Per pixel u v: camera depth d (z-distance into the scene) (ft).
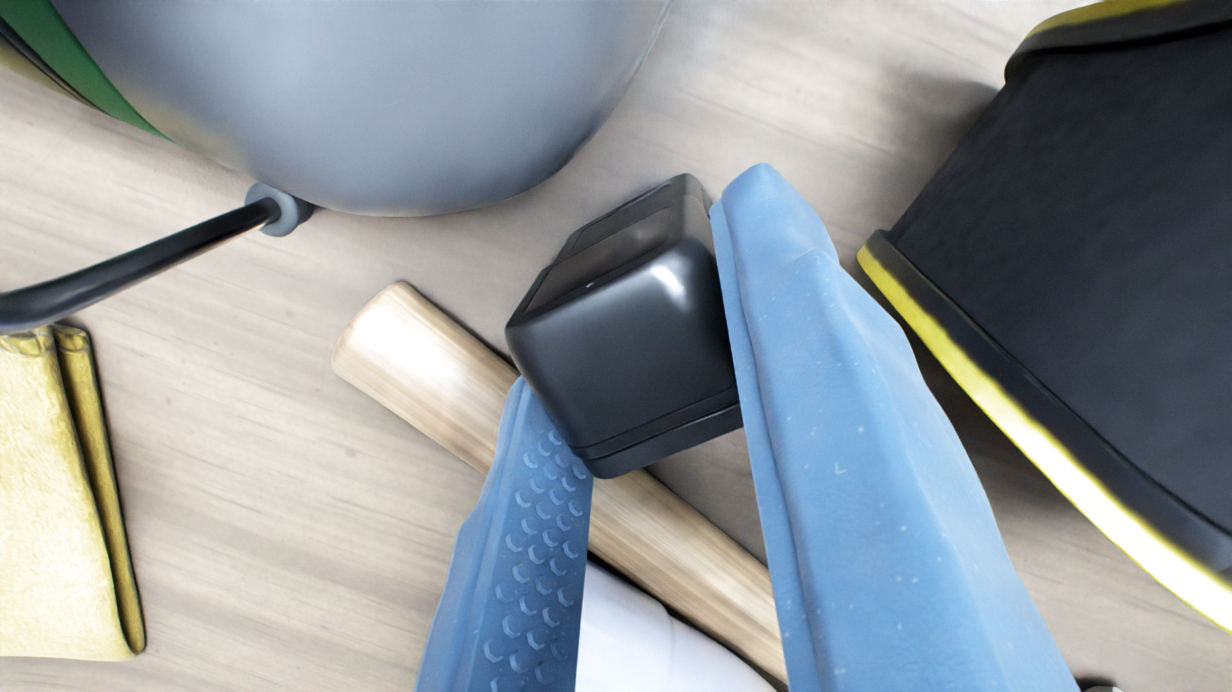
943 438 0.200
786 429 0.198
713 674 0.527
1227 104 0.206
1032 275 0.243
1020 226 0.265
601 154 0.526
